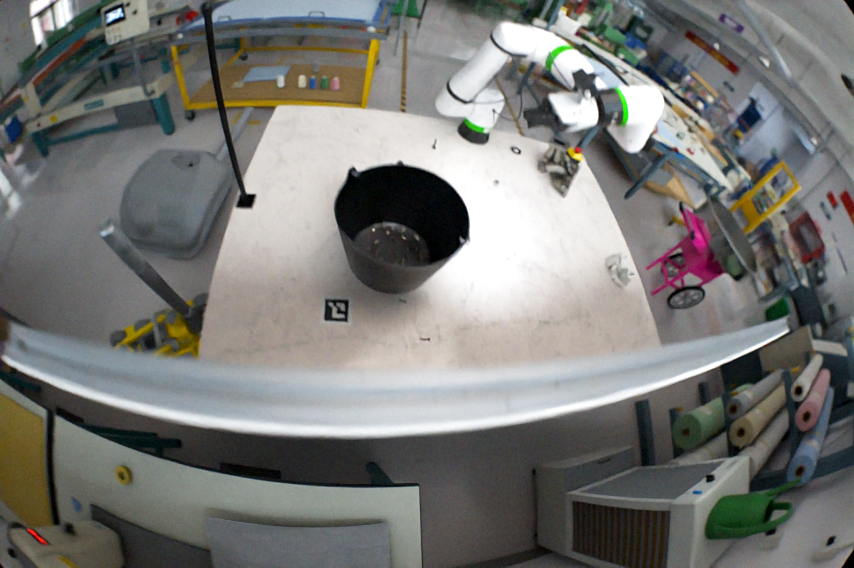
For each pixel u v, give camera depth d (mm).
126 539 297
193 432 1072
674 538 484
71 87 1368
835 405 611
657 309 2131
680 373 273
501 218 1112
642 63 6373
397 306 856
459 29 4373
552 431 1481
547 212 1199
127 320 1186
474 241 1028
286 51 2770
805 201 3774
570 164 1305
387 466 1242
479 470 1314
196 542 384
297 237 882
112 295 1206
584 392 236
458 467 1303
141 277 739
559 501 1074
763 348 1490
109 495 344
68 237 1216
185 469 464
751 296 2974
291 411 182
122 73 2183
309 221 918
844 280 2454
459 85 958
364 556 444
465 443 1367
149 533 339
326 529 470
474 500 1235
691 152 2103
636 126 598
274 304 773
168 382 171
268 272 810
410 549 506
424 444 1327
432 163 1169
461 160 1221
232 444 1108
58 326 977
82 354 144
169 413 155
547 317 956
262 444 1150
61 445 331
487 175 1214
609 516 787
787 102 3446
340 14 1595
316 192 976
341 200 744
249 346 706
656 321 2064
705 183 3765
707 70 6427
